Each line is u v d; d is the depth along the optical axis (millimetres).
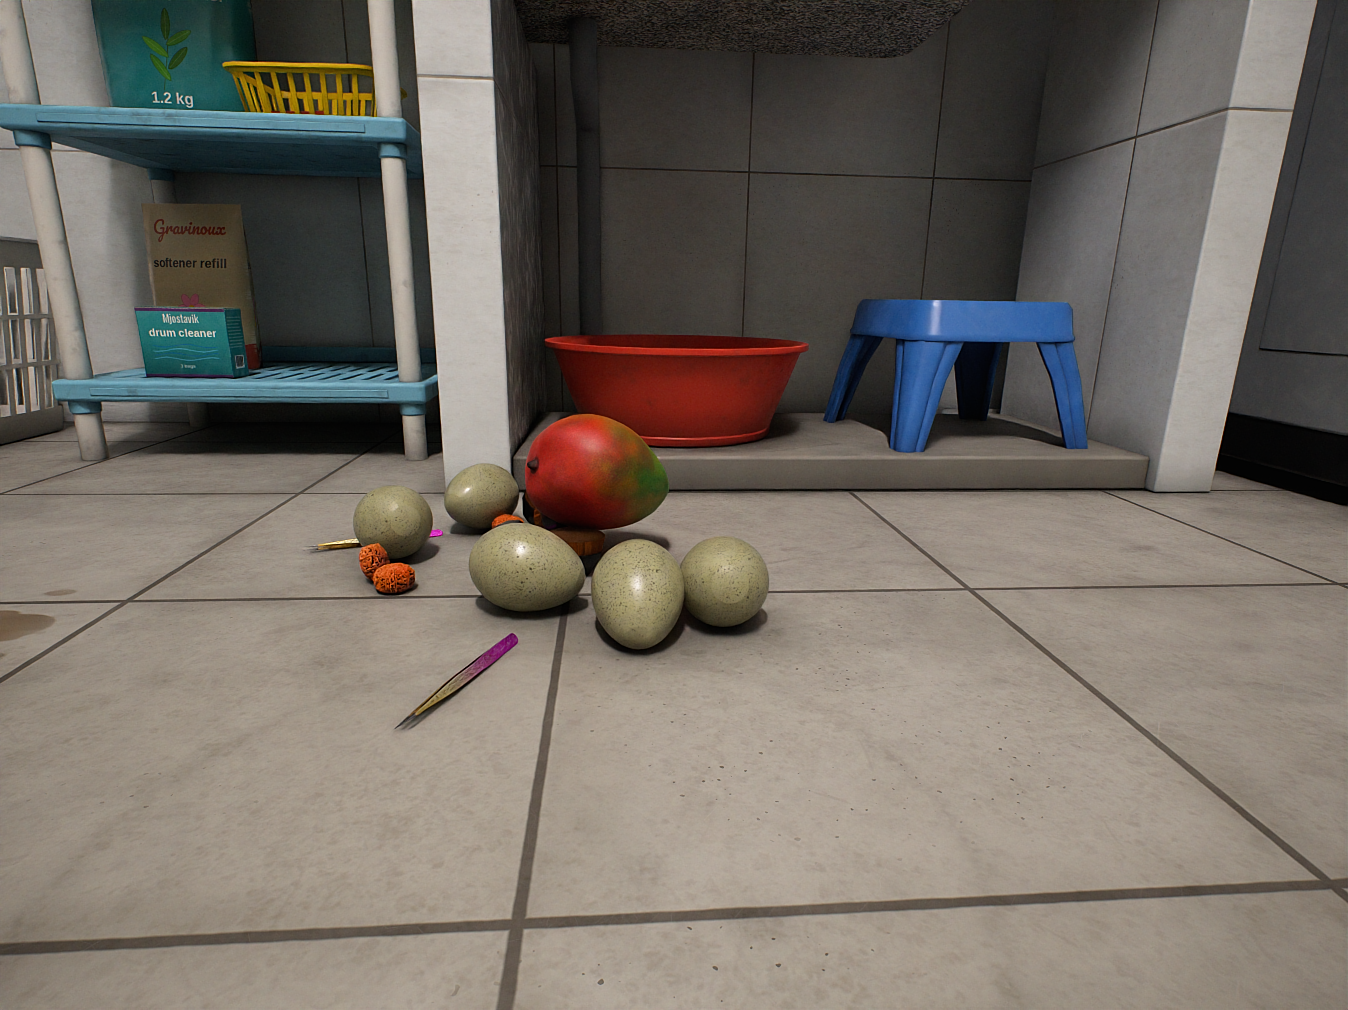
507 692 411
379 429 1200
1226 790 338
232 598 530
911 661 454
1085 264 999
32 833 298
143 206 1041
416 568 594
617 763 350
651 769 346
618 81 1146
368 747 359
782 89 1167
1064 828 311
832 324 1272
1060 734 380
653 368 823
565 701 402
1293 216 877
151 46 952
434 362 1220
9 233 1137
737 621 479
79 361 917
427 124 711
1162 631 502
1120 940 257
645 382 835
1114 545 682
